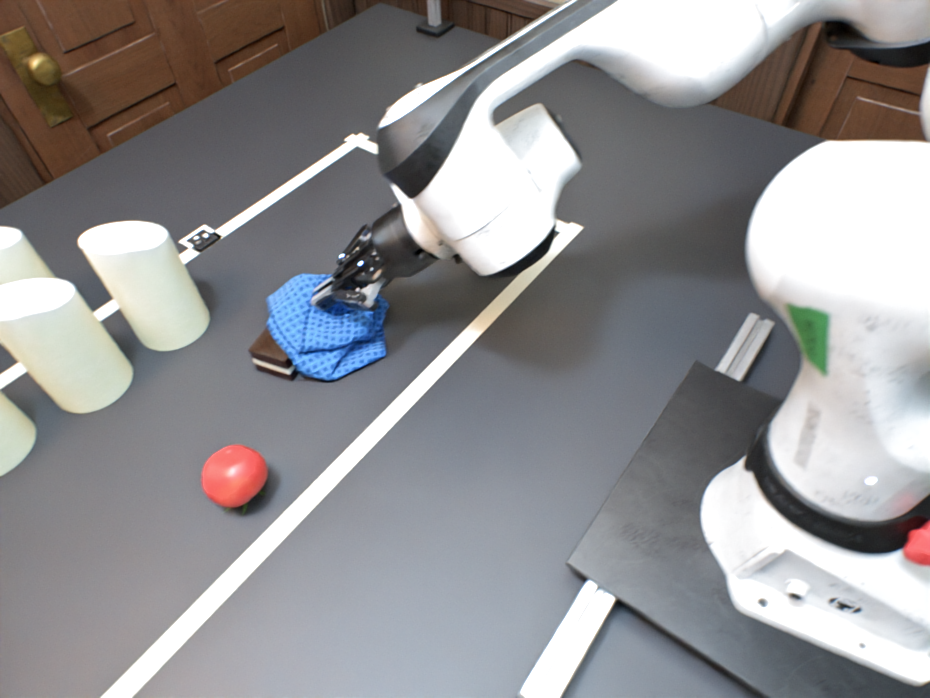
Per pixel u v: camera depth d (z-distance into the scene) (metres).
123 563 0.634
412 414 0.737
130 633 0.592
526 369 0.774
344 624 0.591
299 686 0.559
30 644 0.588
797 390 0.453
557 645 0.546
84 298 0.871
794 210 0.336
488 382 0.763
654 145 1.066
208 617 0.599
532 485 0.676
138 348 0.812
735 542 0.556
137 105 1.270
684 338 0.799
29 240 0.952
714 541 0.586
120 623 0.597
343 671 0.566
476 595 0.605
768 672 0.524
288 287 0.785
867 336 0.342
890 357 0.348
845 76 1.106
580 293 0.853
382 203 0.987
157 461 0.706
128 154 1.089
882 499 0.433
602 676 0.558
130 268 0.701
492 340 0.805
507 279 0.874
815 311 0.351
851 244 0.321
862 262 0.320
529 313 0.832
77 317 0.678
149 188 1.026
